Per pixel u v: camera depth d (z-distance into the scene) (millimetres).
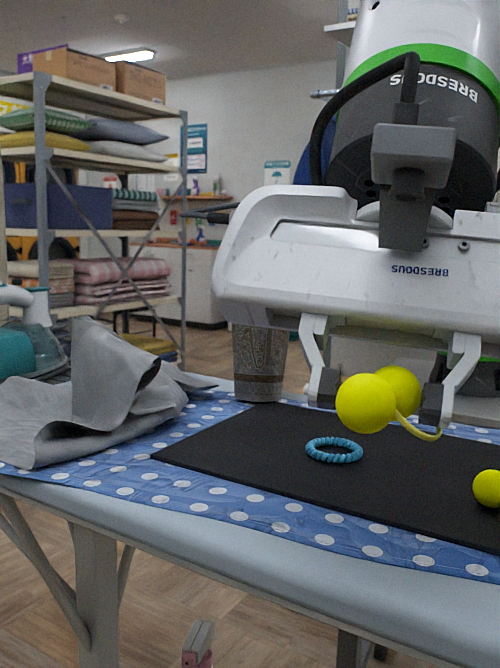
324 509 473
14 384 659
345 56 2406
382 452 586
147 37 4977
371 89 345
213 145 6278
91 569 765
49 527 2108
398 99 329
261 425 656
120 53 5405
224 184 6273
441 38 341
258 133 5978
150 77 3776
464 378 299
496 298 301
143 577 1828
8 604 1672
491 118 340
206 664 818
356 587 372
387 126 266
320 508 474
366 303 311
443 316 302
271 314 346
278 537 430
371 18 378
